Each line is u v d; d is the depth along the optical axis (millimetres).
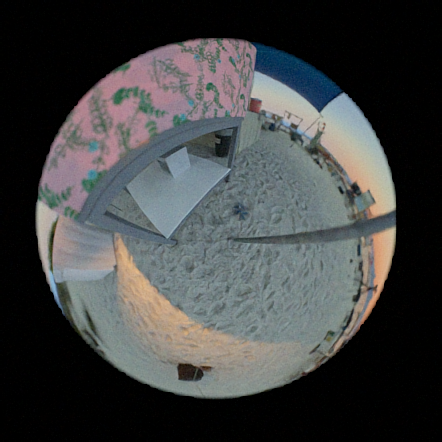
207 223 879
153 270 665
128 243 740
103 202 124
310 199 1115
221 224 879
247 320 488
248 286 648
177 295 591
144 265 671
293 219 929
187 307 547
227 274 697
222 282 667
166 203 688
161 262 706
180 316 493
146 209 662
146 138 134
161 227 606
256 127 1307
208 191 760
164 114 116
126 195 1017
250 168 1262
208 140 1420
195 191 740
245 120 874
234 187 1072
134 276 602
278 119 3544
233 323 480
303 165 1704
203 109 181
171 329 396
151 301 520
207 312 537
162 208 669
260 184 1124
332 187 1626
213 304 576
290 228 879
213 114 227
